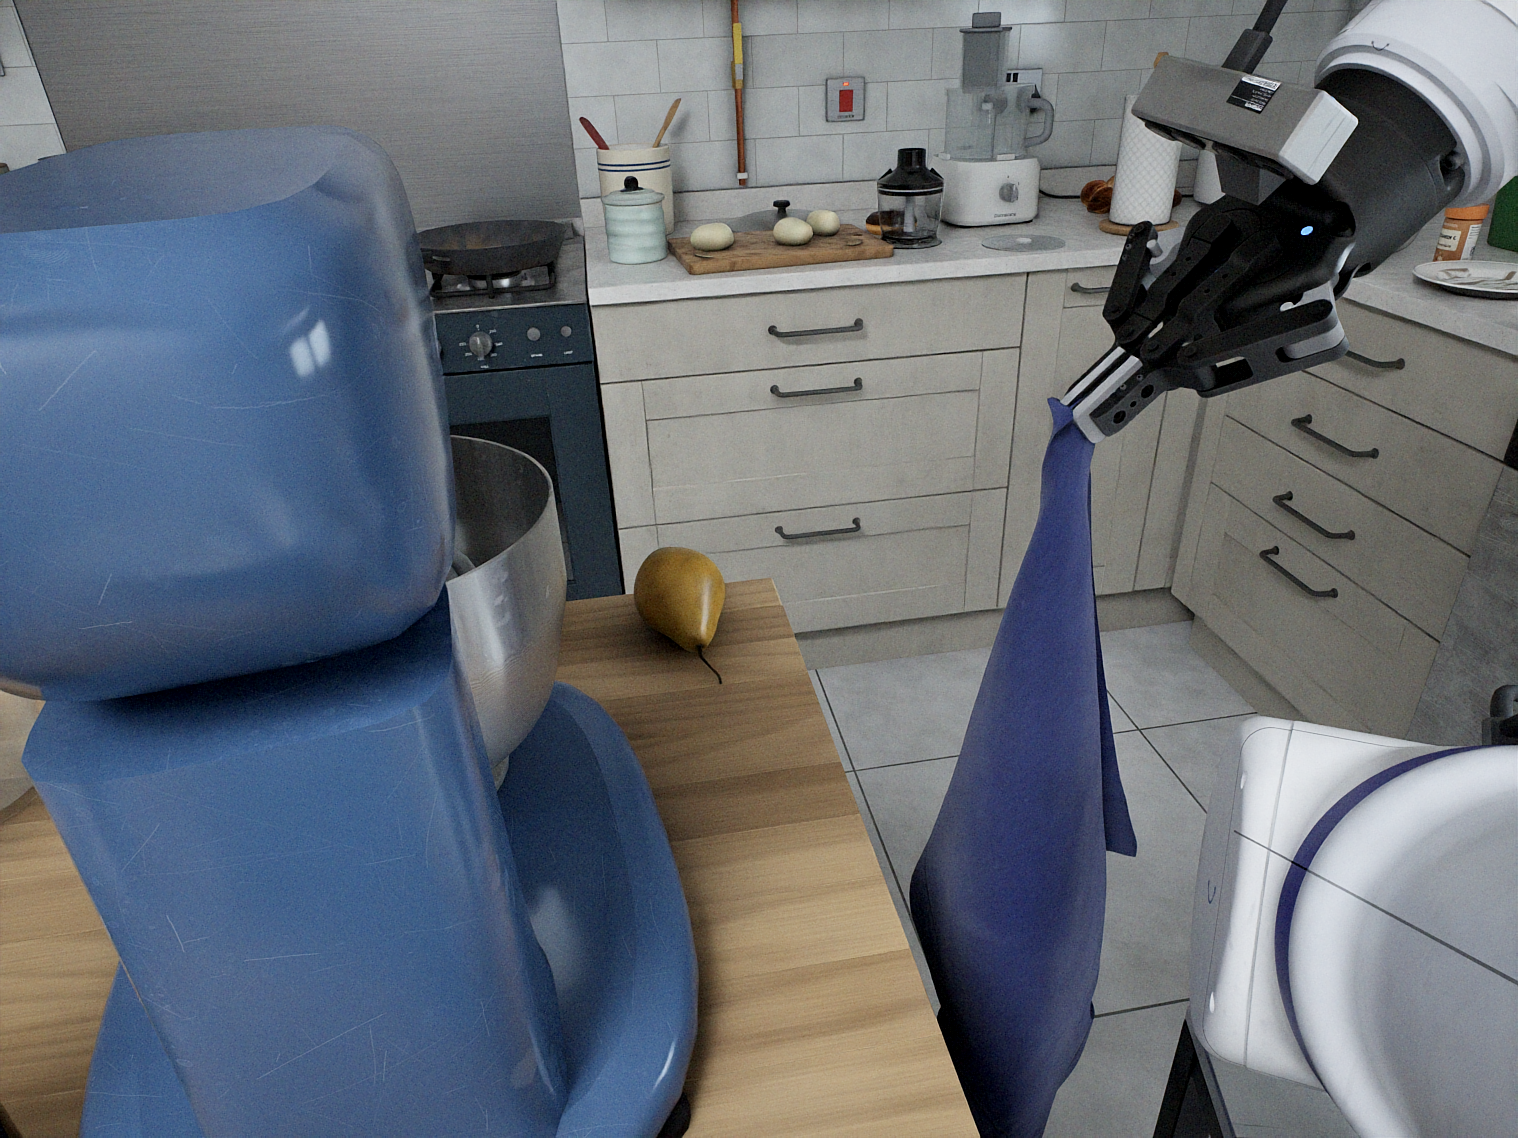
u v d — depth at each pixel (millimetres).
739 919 473
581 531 1868
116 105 1934
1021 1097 577
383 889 273
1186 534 2093
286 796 250
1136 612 2311
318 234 207
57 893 504
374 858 267
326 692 263
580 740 540
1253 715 2030
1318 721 1747
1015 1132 587
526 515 521
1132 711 2056
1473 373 1351
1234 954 393
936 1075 399
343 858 264
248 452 195
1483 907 237
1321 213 403
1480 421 1349
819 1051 411
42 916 491
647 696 634
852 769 1929
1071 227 1974
